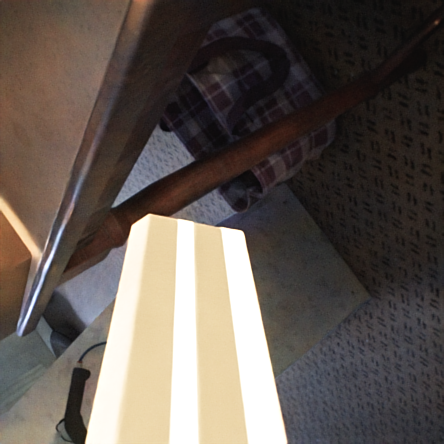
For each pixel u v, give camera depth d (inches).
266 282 41.63
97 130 7.63
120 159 13.64
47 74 7.73
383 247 40.84
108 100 6.99
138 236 2.63
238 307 2.18
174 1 5.55
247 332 2.04
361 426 55.44
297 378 60.01
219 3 8.23
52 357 136.68
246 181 39.30
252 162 24.59
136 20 5.70
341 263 44.57
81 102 7.42
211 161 23.37
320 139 36.67
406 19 30.80
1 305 15.57
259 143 24.58
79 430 32.75
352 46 34.19
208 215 56.53
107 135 7.72
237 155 23.93
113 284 88.01
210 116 40.39
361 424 55.25
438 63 30.72
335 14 33.93
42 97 8.24
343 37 34.34
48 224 11.16
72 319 118.04
